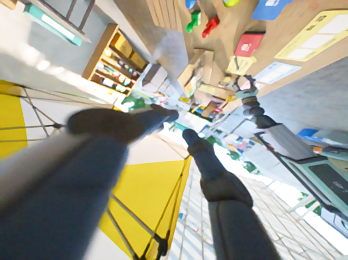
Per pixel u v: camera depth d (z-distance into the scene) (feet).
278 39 0.924
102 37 4.912
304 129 6.215
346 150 6.205
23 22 3.457
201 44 1.394
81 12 4.215
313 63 0.986
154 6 1.853
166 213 2.387
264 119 1.187
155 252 1.543
